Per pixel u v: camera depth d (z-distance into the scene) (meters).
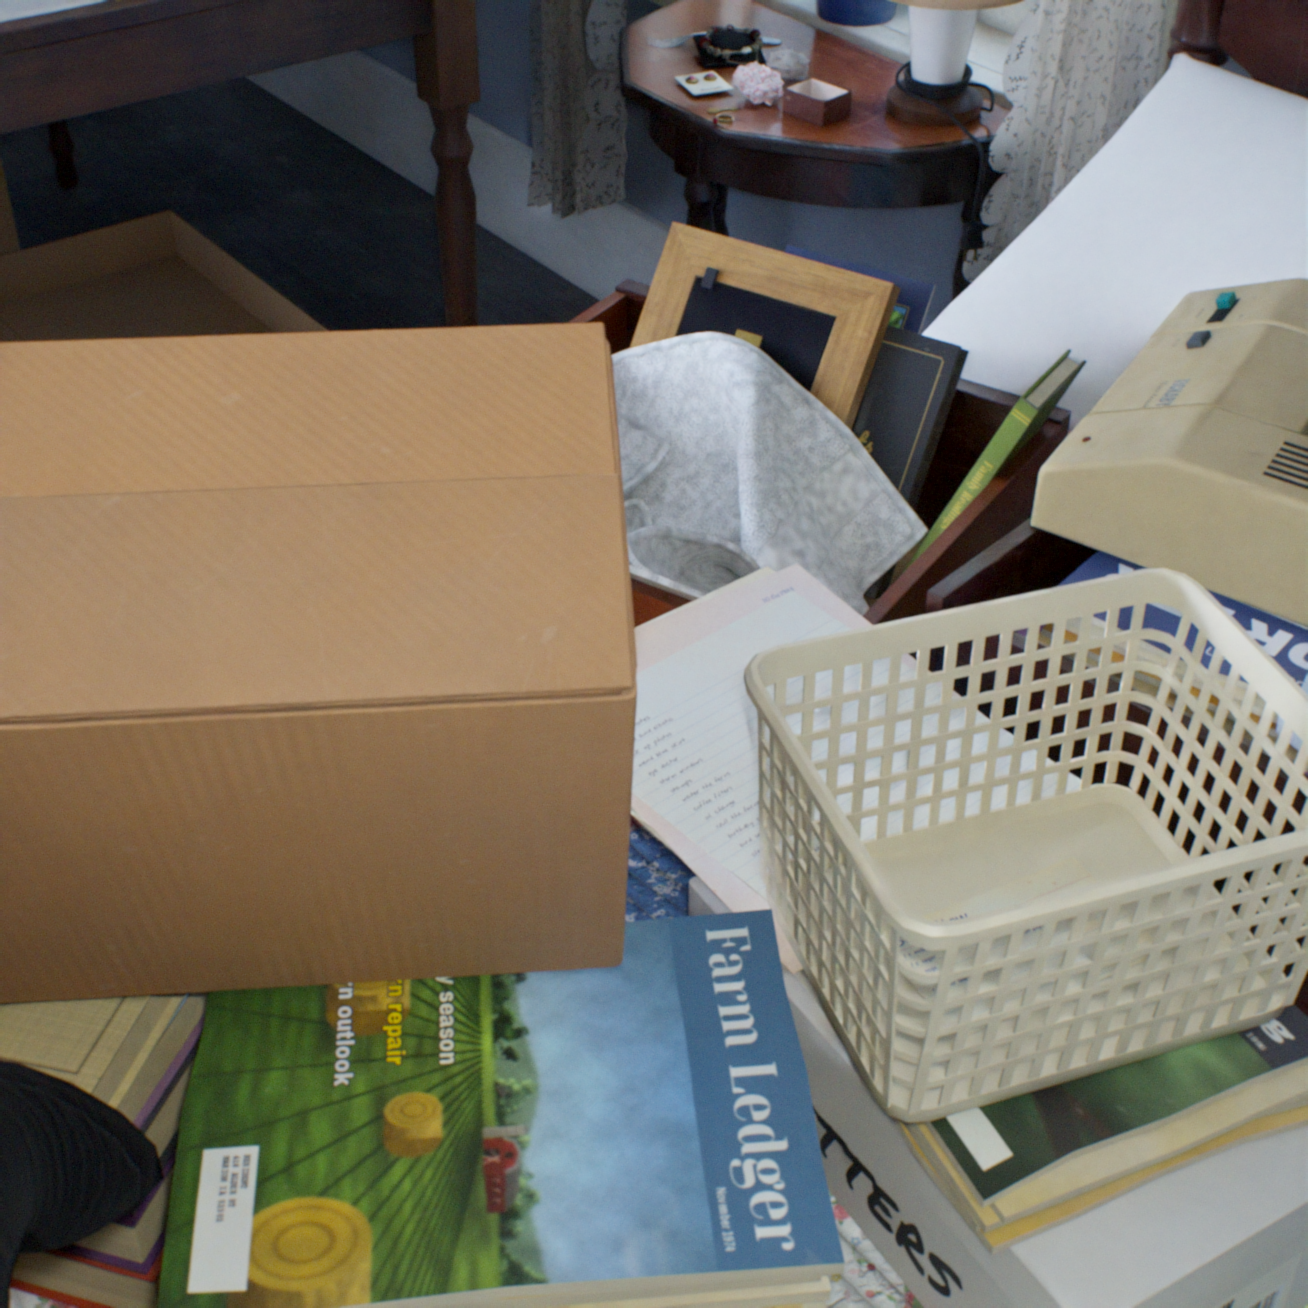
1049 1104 0.896
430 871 0.785
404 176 3.518
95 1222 0.642
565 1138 0.819
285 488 0.680
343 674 0.661
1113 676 1.165
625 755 0.711
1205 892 0.830
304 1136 0.818
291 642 0.663
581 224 3.092
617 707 0.679
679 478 1.491
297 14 2.075
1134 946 0.840
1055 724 1.145
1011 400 1.436
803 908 0.983
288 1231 0.780
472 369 0.735
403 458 0.712
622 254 3.027
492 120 3.226
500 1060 0.854
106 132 3.682
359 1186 0.798
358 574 0.672
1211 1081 0.907
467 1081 0.844
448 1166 0.806
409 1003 0.880
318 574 0.671
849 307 1.445
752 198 2.731
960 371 1.442
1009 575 1.220
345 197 3.451
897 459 1.442
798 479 1.428
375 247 3.287
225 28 2.031
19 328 3.032
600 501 0.685
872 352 1.441
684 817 1.041
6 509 0.672
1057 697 1.134
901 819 1.044
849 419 1.447
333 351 0.737
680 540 1.332
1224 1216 0.894
